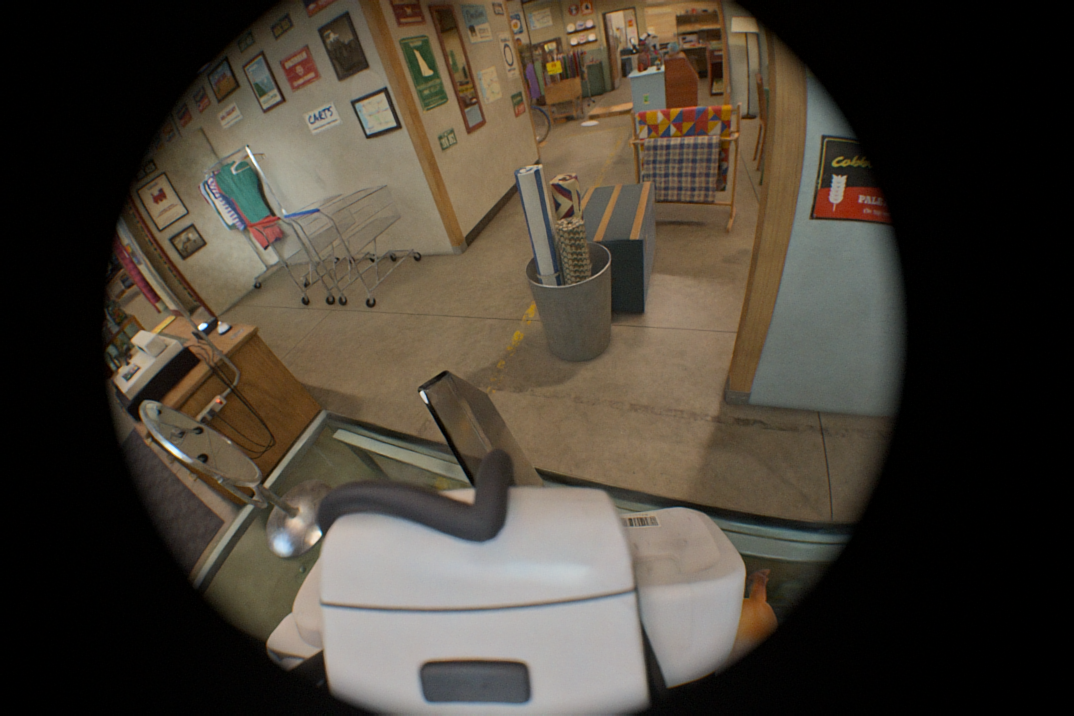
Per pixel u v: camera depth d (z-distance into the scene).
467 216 3.608
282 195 3.994
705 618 0.108
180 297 4.724
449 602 0.060
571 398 1.837
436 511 0.062
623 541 0.063
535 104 10.740
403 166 3.110
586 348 1.943
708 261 2.410
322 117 3.041
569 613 0.059
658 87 4.279
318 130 3.158
